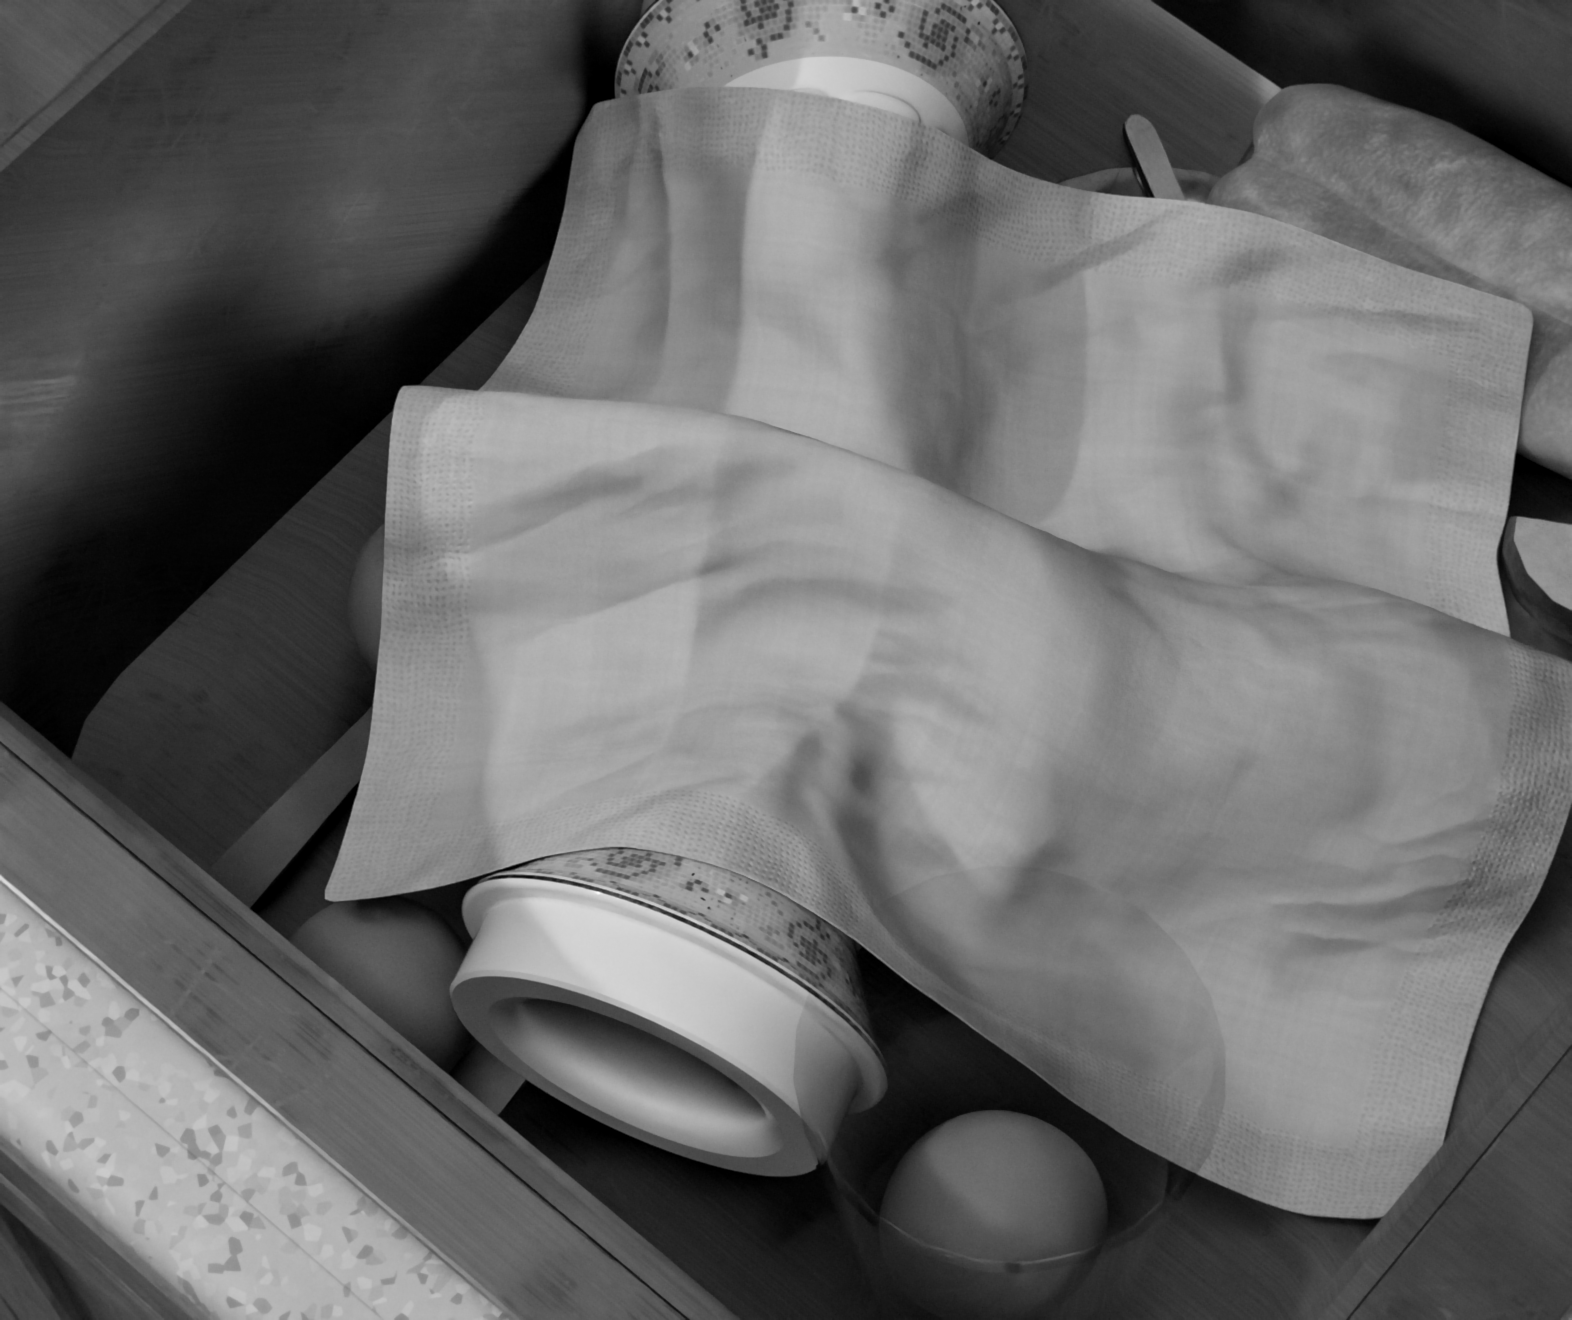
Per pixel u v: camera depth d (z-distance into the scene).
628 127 0.974
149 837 0.744
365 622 0.922
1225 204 0.983
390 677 0.913
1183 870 0.911
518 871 0.846
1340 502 0.982
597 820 0.860
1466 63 0.979
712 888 0.838
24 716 0.930
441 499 0.898
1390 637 0.920
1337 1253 0.897
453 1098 0.719
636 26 0.959
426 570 0.907
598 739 0.895
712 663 0.904
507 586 0.906
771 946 0.833
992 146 0.989
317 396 0.969
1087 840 0.899
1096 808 0.894
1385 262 0.957
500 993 0.850
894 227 0.936
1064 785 0.889
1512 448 0.963
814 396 0.935
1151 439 0.974
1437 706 0.916
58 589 0.924
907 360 0.936
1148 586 0.914
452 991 0.864
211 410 0.932
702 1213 0.906
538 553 0.901
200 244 0.884
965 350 0.958
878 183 0.934
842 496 0.883
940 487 0.892
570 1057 0.890
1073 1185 0.849
